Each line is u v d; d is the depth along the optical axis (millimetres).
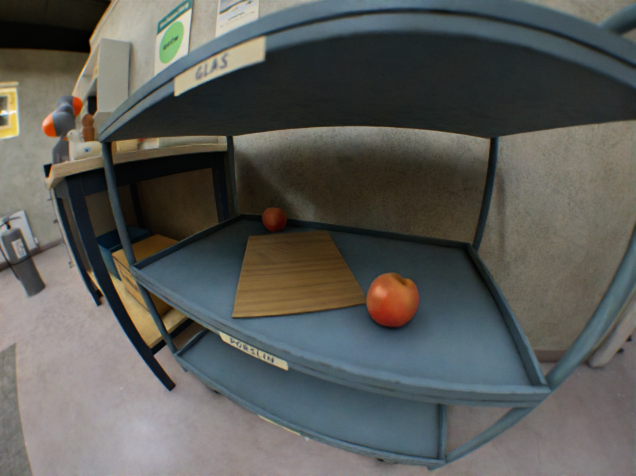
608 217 294
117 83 868
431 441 306
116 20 791
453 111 243
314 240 563
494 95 141
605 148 246
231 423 515
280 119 426
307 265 449
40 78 973
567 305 443
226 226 724
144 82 873
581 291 402
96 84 815
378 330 284
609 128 216
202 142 681
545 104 110
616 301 68
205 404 566
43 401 289
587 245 362
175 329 640
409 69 137
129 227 1091
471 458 325
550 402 365
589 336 89
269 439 477
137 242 835
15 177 1065
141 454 323
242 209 880
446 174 538
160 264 457
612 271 313
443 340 249
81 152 335
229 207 907
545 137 355
